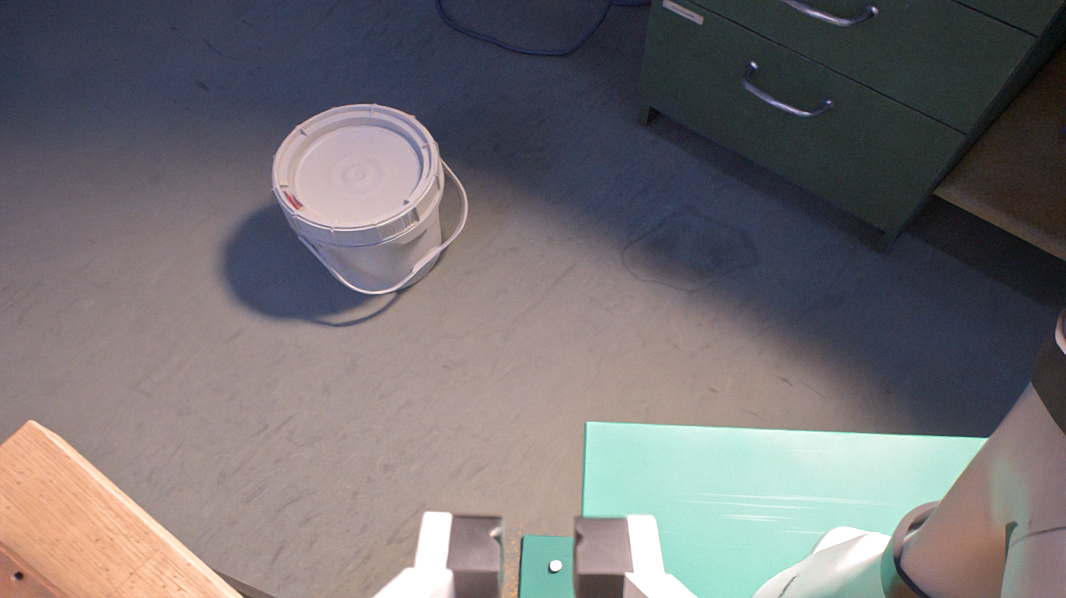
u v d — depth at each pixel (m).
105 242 1.619
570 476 1.372
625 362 1.438
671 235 1.522
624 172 1.580
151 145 1.697
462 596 0.157
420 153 1.366
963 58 1.066
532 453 1.392
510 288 1.509
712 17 1.274
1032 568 0.247
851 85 1.209
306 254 1.571
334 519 1.378
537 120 1.641
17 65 1.808
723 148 1.582
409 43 1.740
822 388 1.392
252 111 1.708
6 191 1.684
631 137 1.608
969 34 1.036
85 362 1.525
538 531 1.343
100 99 1.753
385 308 1.515
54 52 1.813
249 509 1.397
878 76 1.168
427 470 1.396
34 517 0.589
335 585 1.338
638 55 1.680
